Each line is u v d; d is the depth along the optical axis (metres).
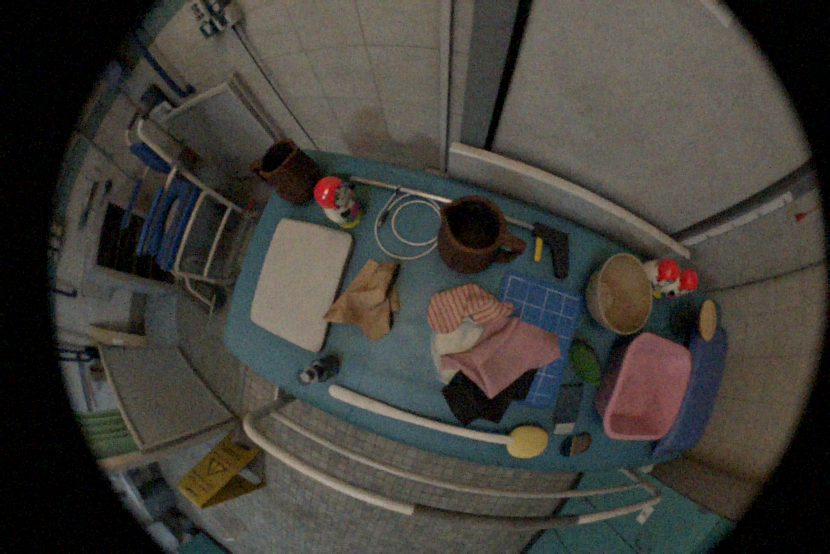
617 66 0.201
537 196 0.567
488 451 0.481
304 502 0.863
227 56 0.359
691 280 0.400
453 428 0.470
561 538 0.588
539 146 0.458
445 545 0.816
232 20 0.201
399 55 0.416
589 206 0.510
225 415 0.892
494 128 0.588
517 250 0.401
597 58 0.208
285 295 0.528
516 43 0.315
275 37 0.337
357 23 0.325
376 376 0.518
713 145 0.190
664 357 0.484
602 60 0.206
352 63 0.455
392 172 0.609
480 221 0.508
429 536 0.836
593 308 0.457
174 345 1.018
